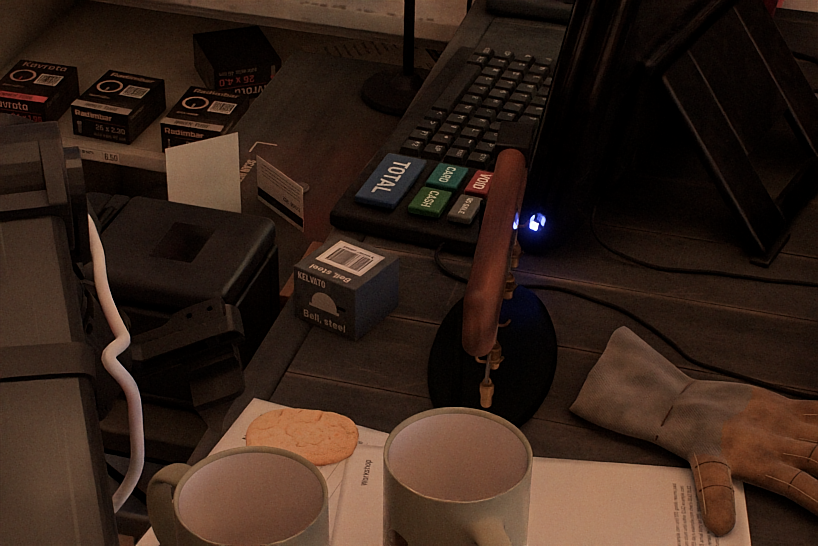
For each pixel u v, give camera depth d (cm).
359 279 141.8
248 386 137.9
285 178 179.7
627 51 142.0
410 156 166.3
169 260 150.8
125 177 312.3
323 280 142.1
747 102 159.4
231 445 131.6
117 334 72.0
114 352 70.3
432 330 145.0
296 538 105.2
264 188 184.1
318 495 110.7
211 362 91.8
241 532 115.8
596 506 126.3
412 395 137.5
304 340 144.0
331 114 202.9
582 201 152.1
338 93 207.4
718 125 154.6
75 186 78.1
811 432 130.2
